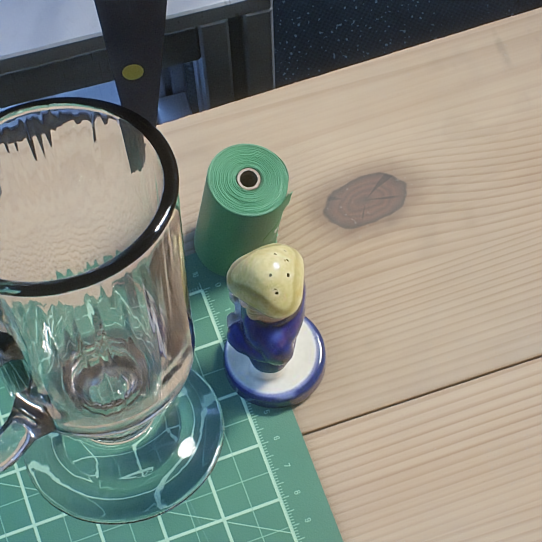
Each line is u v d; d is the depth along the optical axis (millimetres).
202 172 722
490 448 670
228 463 668
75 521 660
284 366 634
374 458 670
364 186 718
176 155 726
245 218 645
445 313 694
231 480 665
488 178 718
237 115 733
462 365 684
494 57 741
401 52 743
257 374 669
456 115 730
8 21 786
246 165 653
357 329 692
